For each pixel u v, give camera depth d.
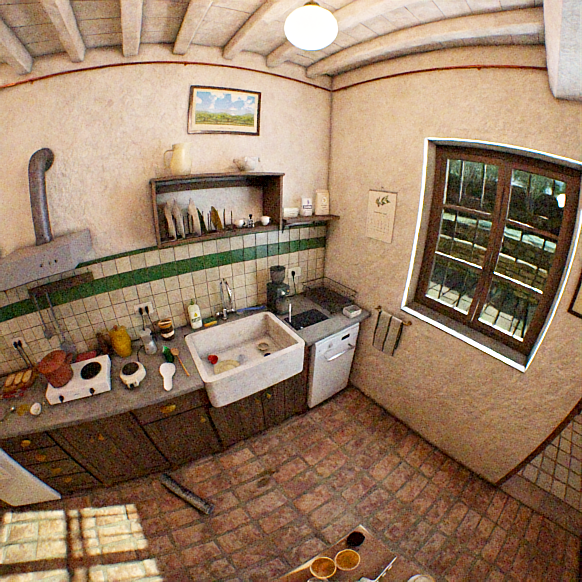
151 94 0.922
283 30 0.866
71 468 0.699
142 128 0.991
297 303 2.011
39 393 0.721
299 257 2.046
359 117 1.504
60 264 0.664
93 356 1.139
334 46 1.043
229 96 1.203
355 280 1.980
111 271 1.169
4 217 0.573
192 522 0.918
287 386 1.629
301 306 1.966
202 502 1.033
